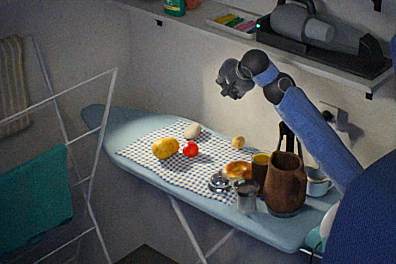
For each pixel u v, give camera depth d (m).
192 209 3.134
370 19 2.208
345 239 1.225
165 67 2.913
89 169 3.031
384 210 1.144
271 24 2.262
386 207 1.145
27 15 2.536
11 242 2.196
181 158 2.547
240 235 2.987
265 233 2.182
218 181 2.353
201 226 3.137
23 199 2.191
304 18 2.185
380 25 2.192
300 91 1.969
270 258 2.917
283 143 2.640
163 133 2.693
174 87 2.921
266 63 1.964
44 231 2.303
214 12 2.506
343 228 1.225
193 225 3.172
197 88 2.834
